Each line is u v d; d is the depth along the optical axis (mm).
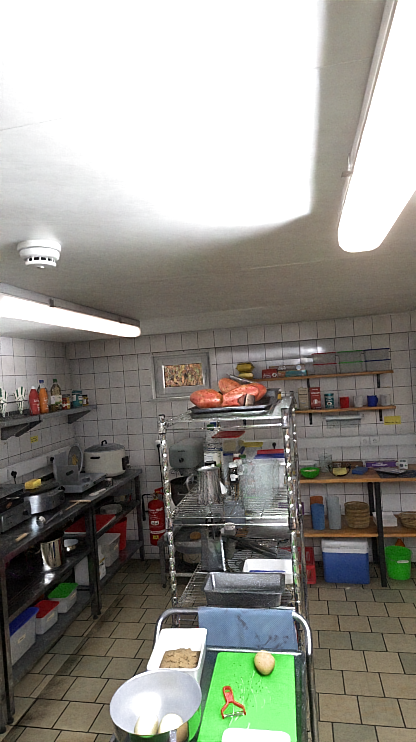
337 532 3745
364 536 3680
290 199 1115
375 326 4030
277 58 604
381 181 754
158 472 4532
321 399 4210
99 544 3728
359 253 1719
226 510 2679
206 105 697
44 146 786
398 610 3310
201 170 921
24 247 1295
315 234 1429
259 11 522
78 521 3881
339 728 2277
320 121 768
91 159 843
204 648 1523
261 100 696
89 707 2547
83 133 753
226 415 1773
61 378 4509
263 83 653
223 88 658
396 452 4088
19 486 3036
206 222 1242
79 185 951
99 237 1307
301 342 4237
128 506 4323
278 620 1597
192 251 1526
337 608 3395
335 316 3940
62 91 641
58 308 2169
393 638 2981
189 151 839
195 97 675
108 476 4167
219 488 1916
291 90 675
